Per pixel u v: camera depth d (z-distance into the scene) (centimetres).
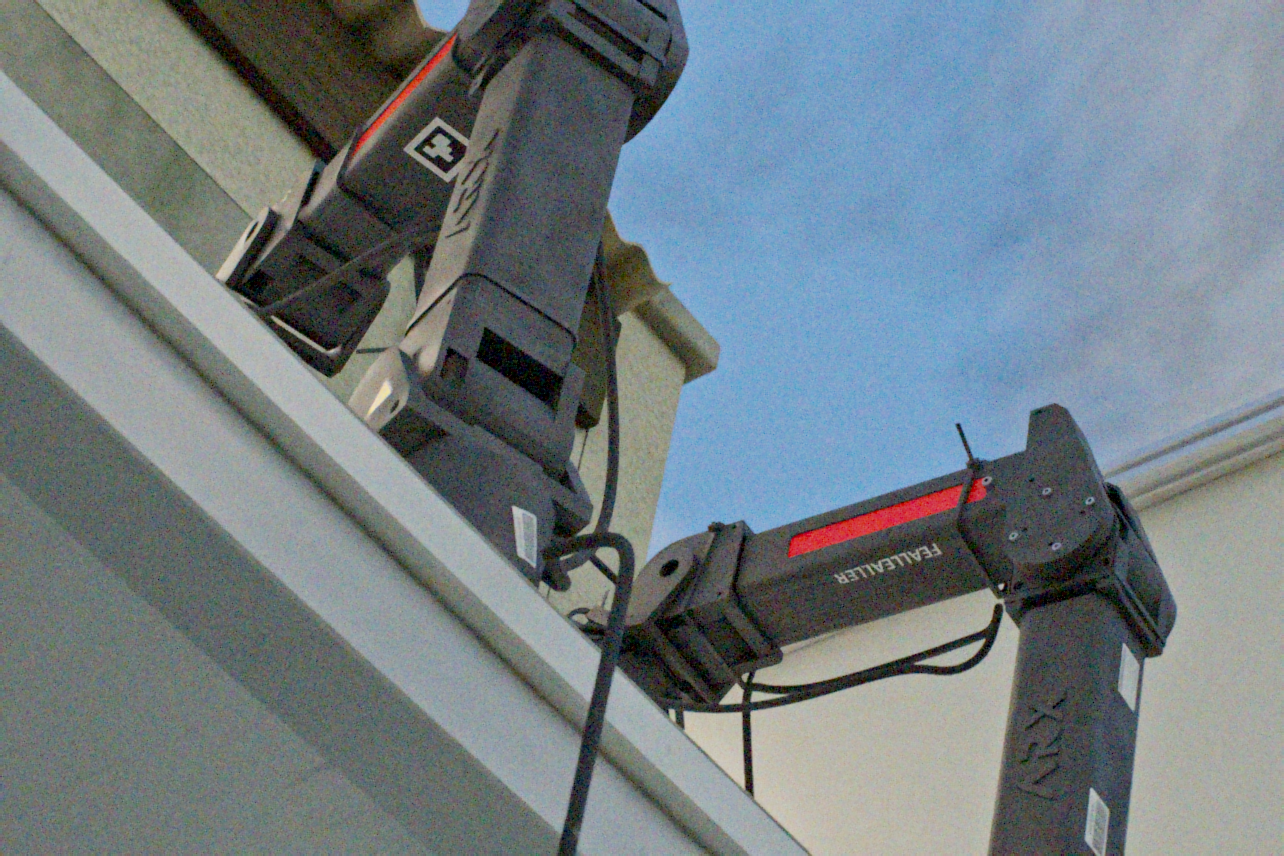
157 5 286.4
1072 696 127.4
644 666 150.0
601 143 111.9
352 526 84.5
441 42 129.6
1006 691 187.5
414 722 84.0
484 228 104.5
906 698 194.2
